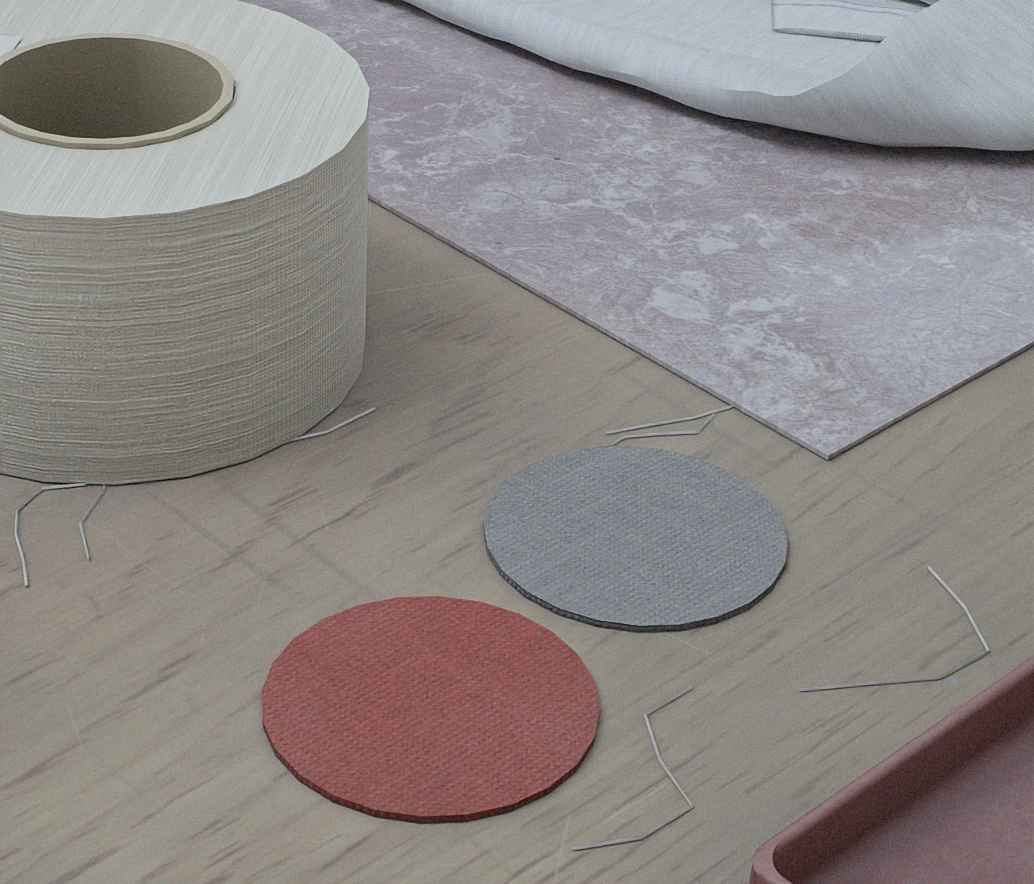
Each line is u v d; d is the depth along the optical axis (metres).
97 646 0.356
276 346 0.392
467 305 0.447
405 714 0.345
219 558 0.376
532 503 0.391
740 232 0.475
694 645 0.364
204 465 0.395
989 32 0.508
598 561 0.379
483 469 0.402
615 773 0.339
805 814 0.314
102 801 0.328
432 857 0.322
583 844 0.326
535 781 0.334
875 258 0.469
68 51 0.416
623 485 0.397
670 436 0.413
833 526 0.393
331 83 0.409
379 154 0.495
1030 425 0.423
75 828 0.323
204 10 0.432
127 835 0.323
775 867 0.309
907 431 0.419
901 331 0.445
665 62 0.514
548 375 0.428
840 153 0.507
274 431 0.401
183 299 0.376
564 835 0.327
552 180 0.489
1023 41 0.509
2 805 0.326
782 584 0.379
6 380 0.381
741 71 0.506
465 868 0.321
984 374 0.436
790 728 0.349
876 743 0.347
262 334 0.388
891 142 0.505
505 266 0.458
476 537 0.385
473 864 0.322
